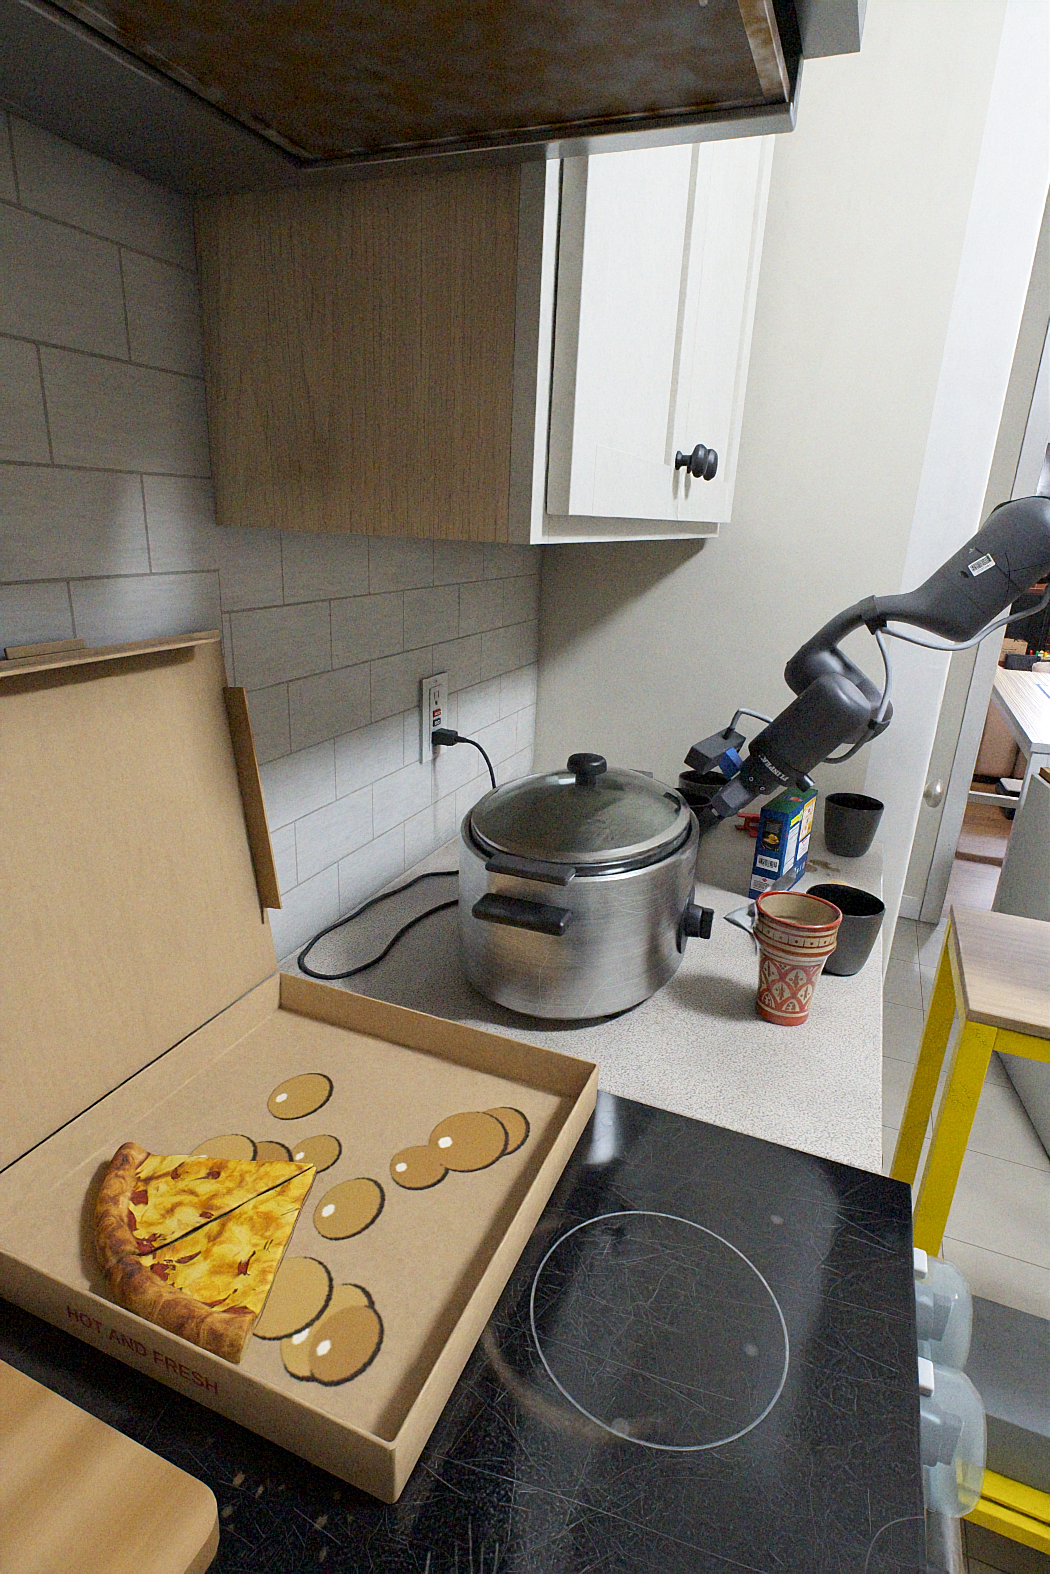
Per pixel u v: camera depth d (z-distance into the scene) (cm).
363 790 100.3
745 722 137.3
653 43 41.1
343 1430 41.1
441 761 118.4
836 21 43.1
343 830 97.6
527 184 54.3
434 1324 50.5
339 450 64.8
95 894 61.3
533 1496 42.1
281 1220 56.2
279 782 85.0
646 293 72.9
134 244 59.7
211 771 71.5
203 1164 60.4
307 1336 49.3
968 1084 96.1
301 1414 42.1
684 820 86.3
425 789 115.2
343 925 98.4
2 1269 49.9
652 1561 39.7
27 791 56.1
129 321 60.3
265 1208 57.0
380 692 100.3
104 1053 62.5
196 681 69.6
